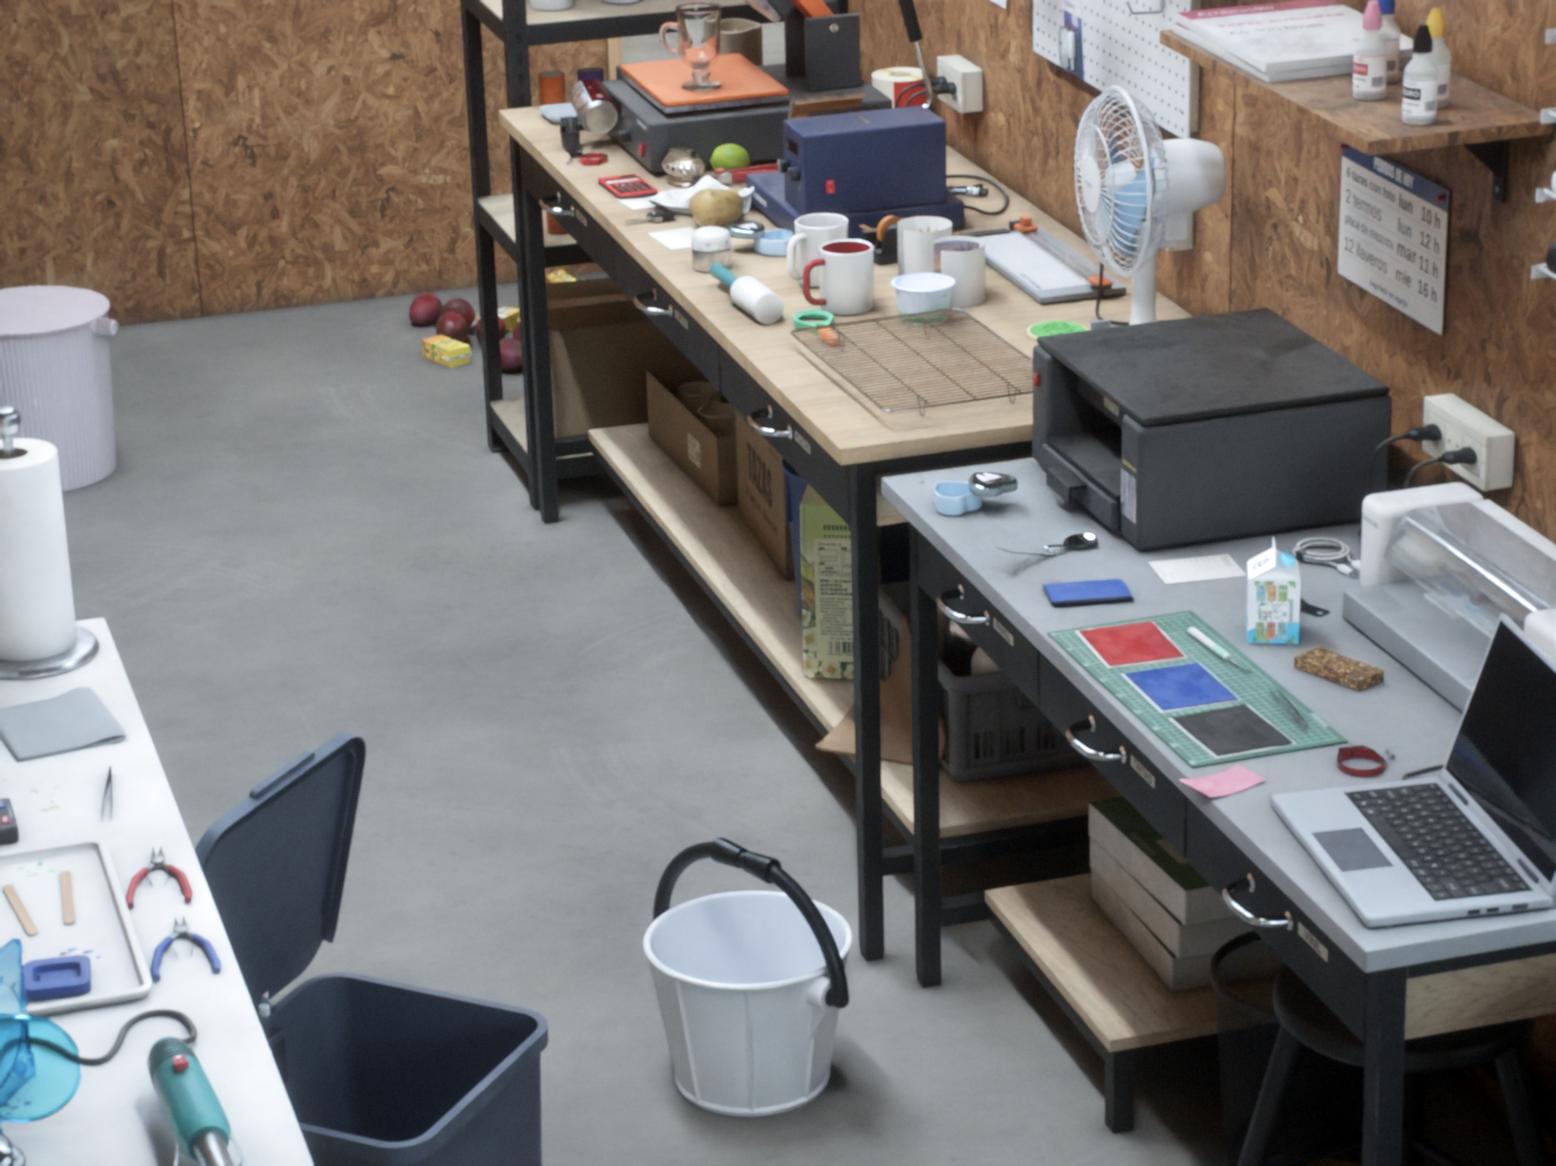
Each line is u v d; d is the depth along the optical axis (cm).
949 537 471.1
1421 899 368.4
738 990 473.9
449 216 834.2
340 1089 452.5
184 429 752.6
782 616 601.1
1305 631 438.6
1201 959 484.2
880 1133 480.1
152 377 785.1
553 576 670.0
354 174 824.0
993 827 527.1
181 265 819.3
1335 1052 409.6
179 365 792.4
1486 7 444.9
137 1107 311.3
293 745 602.0
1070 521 475.4
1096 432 489.6
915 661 499.3
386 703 617.2
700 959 498.6
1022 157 604.9
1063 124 585.0
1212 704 418.1
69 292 728.5
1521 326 446.8
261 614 656.3
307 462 731.8
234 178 816.1
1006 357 527.1
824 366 525.5
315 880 439.4
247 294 826.2
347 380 780.0
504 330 796.7
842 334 530.0
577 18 671.8
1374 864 375.9
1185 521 463.6
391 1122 451.6
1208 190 513.0
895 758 546.0
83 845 357.7
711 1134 481.0
